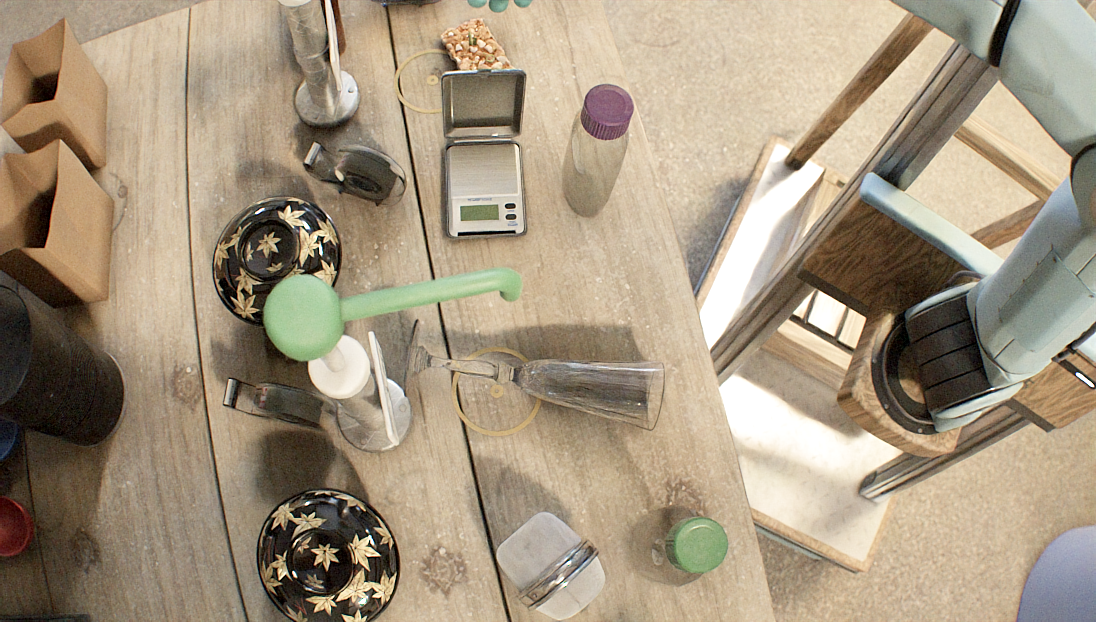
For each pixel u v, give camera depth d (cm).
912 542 161.6
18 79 63.3
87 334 68.7
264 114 76.9
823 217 96.7
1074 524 166.2
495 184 75.5
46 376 51.3
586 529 68.9
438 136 77.9
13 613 59.4
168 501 65.5
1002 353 60.9
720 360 129.3
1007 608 158.7
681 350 74.2
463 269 74.3
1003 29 36.6
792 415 149.2
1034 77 36.2
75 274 62.3
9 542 60.8
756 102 188.0
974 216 186.7
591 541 68.7
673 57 189.2
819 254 91.7
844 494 145.8
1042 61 35.2
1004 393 70.1
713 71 189.2
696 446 71.9
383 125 77.7
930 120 72.6
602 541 68.7
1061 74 34.8
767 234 159.1
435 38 81.1
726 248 157.4
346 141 76.8
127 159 74.2
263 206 66.4
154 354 69.1
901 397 84.8
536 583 60.5
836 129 138.7
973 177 190.2
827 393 151.1
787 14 197.7
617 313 74.6
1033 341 55.1
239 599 64.0
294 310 38.8
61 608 60.7
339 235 74.1
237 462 67.3
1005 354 60.6
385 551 60.1
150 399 67.9
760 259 157.4
